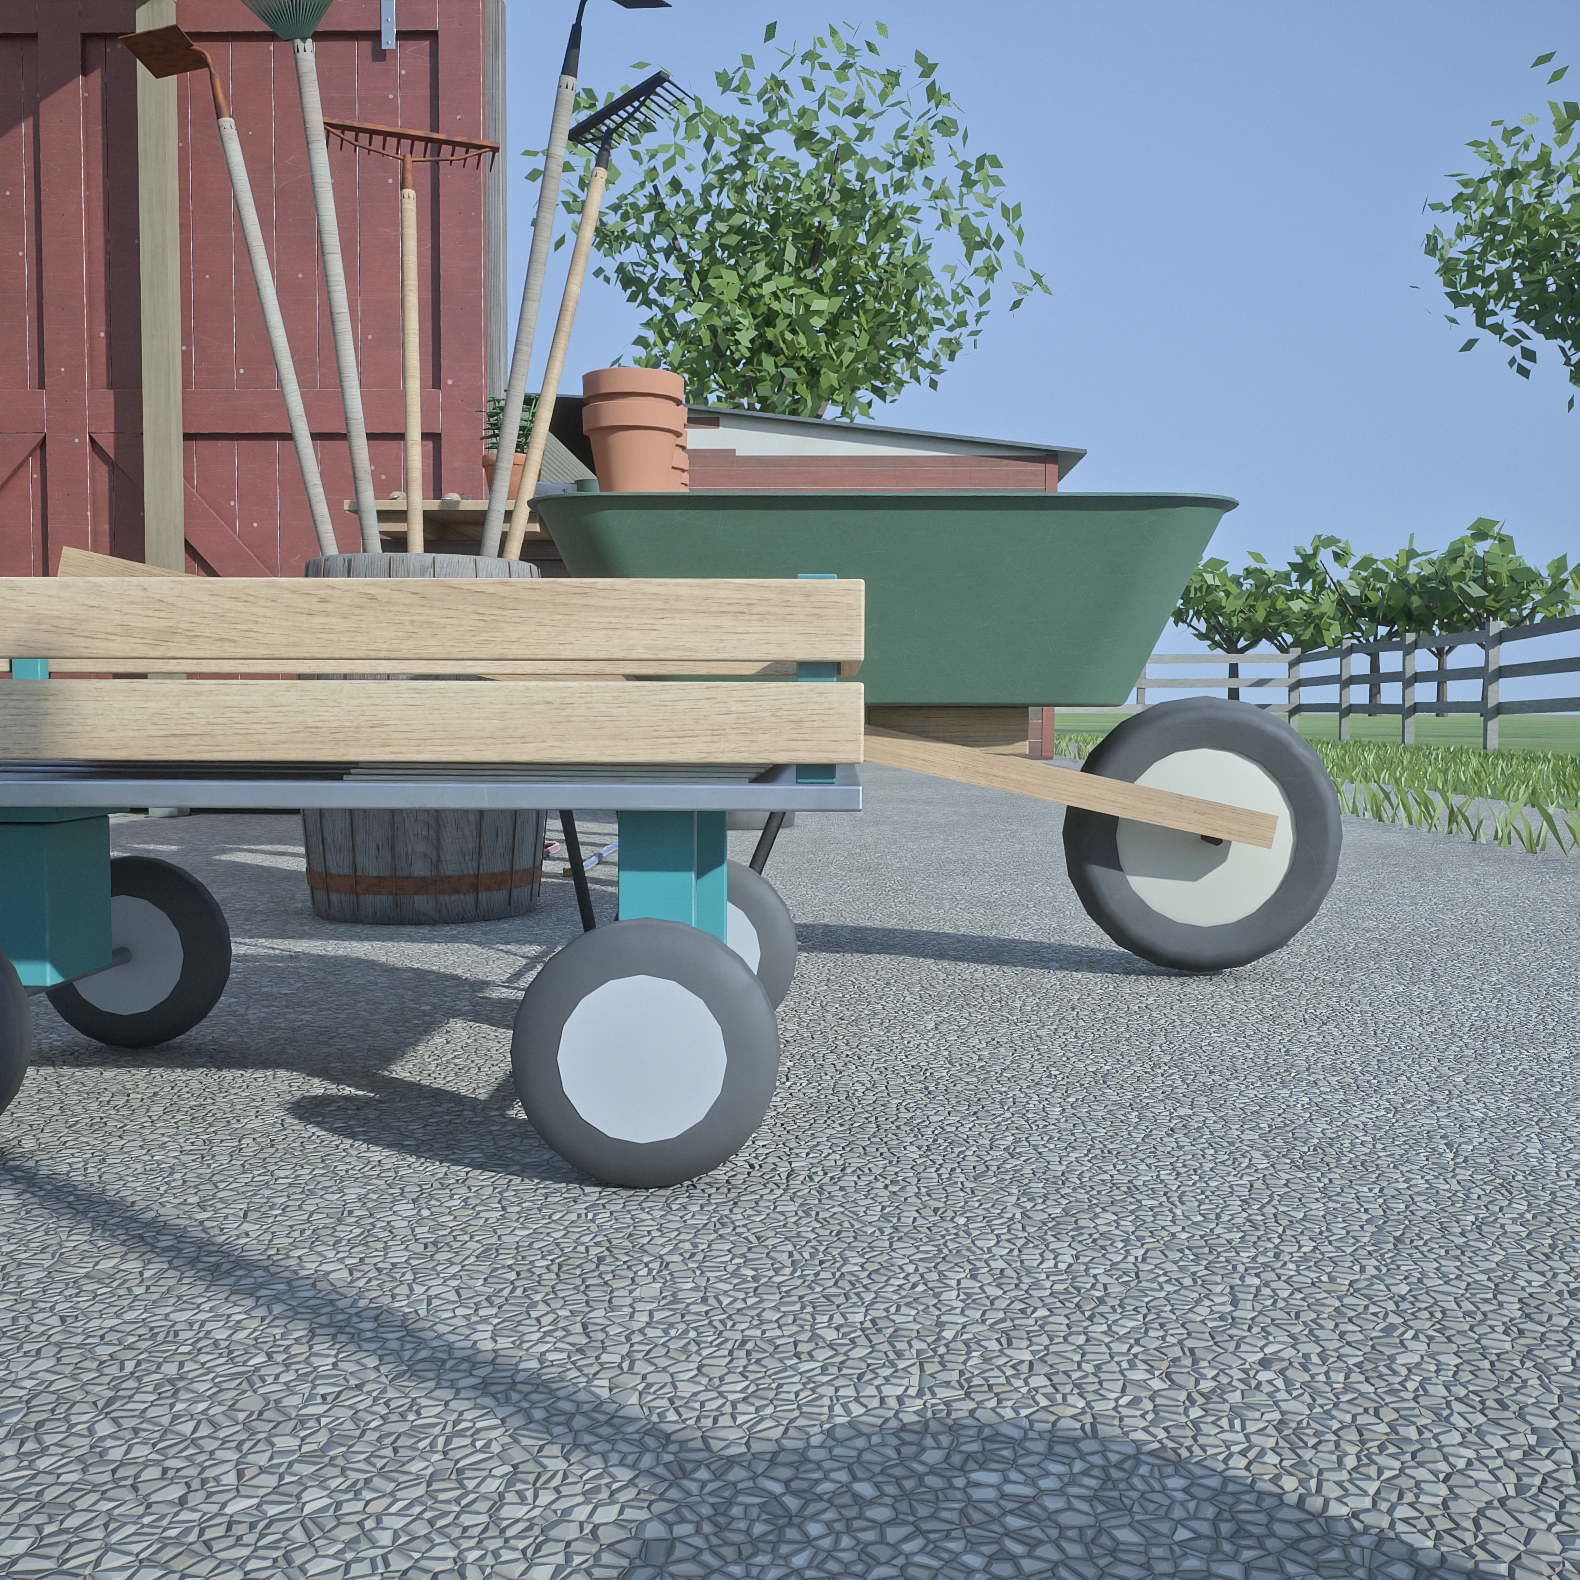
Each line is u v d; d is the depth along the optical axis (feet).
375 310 16.556
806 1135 4.242
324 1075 4.908
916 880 10.602
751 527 5.810
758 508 5.778
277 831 14.529
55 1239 3.388
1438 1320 2.972
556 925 8.324
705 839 5.066
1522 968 7.068
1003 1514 2.247
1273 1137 4.244
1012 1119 4.418
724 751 3.709
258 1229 3.459
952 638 5.983
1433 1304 3.052
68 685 3.743
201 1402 2.597
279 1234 3.426
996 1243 3.390
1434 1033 5.628
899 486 36.613
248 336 16.606
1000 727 6.335
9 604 3.736
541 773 3.789
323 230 7.840
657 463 9.957
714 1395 2.633
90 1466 2.377
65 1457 2.405
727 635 3.694
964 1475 2.361
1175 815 6.447
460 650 3.713
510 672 5.305
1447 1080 4.910
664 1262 3.264
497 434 9.983
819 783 3.768
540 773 3.789
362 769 3.801
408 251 9.681
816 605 3.684
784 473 36.669
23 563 16.801
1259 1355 2.806
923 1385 2.675
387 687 3.722
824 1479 2.347
